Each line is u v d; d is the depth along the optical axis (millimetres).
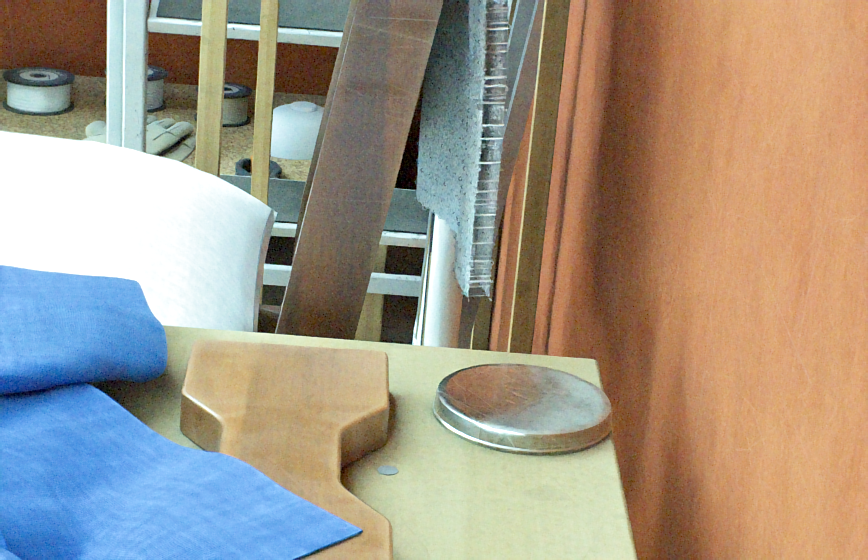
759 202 691
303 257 880
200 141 1453
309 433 705
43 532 622
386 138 860
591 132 1304
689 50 889
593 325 1195
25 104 2684
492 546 672
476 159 936
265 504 646
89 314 753
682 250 861
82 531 638
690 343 818
